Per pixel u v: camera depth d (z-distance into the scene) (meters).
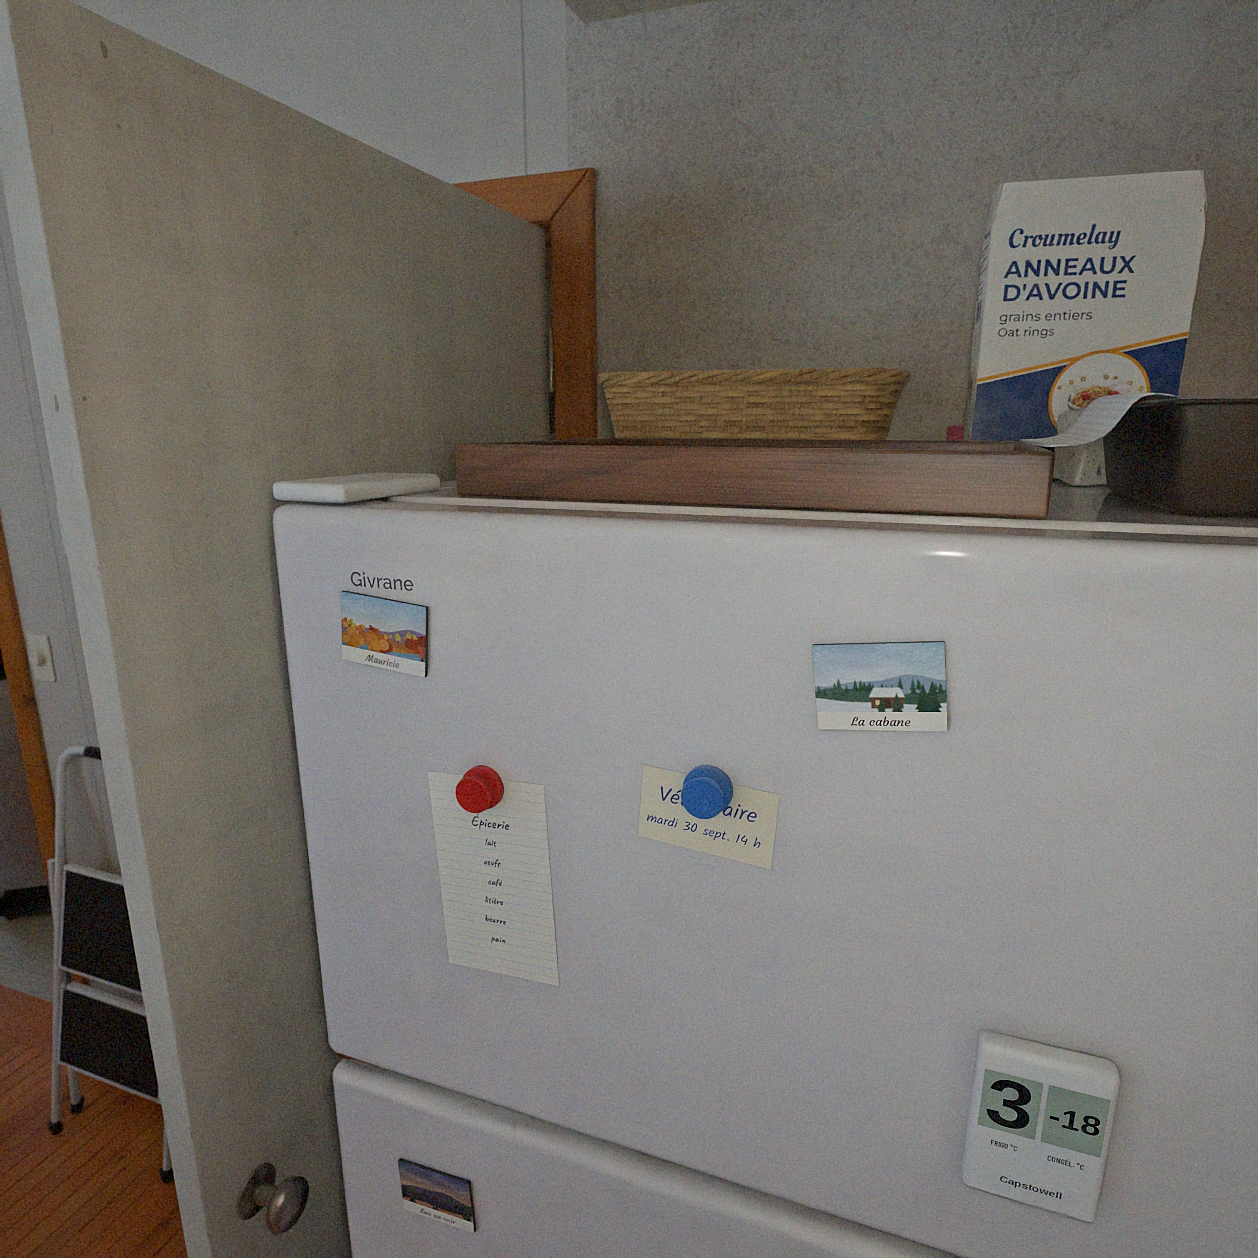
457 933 0.624
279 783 0.838
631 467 0.579
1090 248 0.796
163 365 0.673
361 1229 0.752
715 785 0.498
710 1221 0.602
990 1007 0.487
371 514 0.567
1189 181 0.767
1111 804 0.436
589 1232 0.649
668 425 0.887
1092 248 0.796
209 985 0.775
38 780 2.036
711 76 1.137
